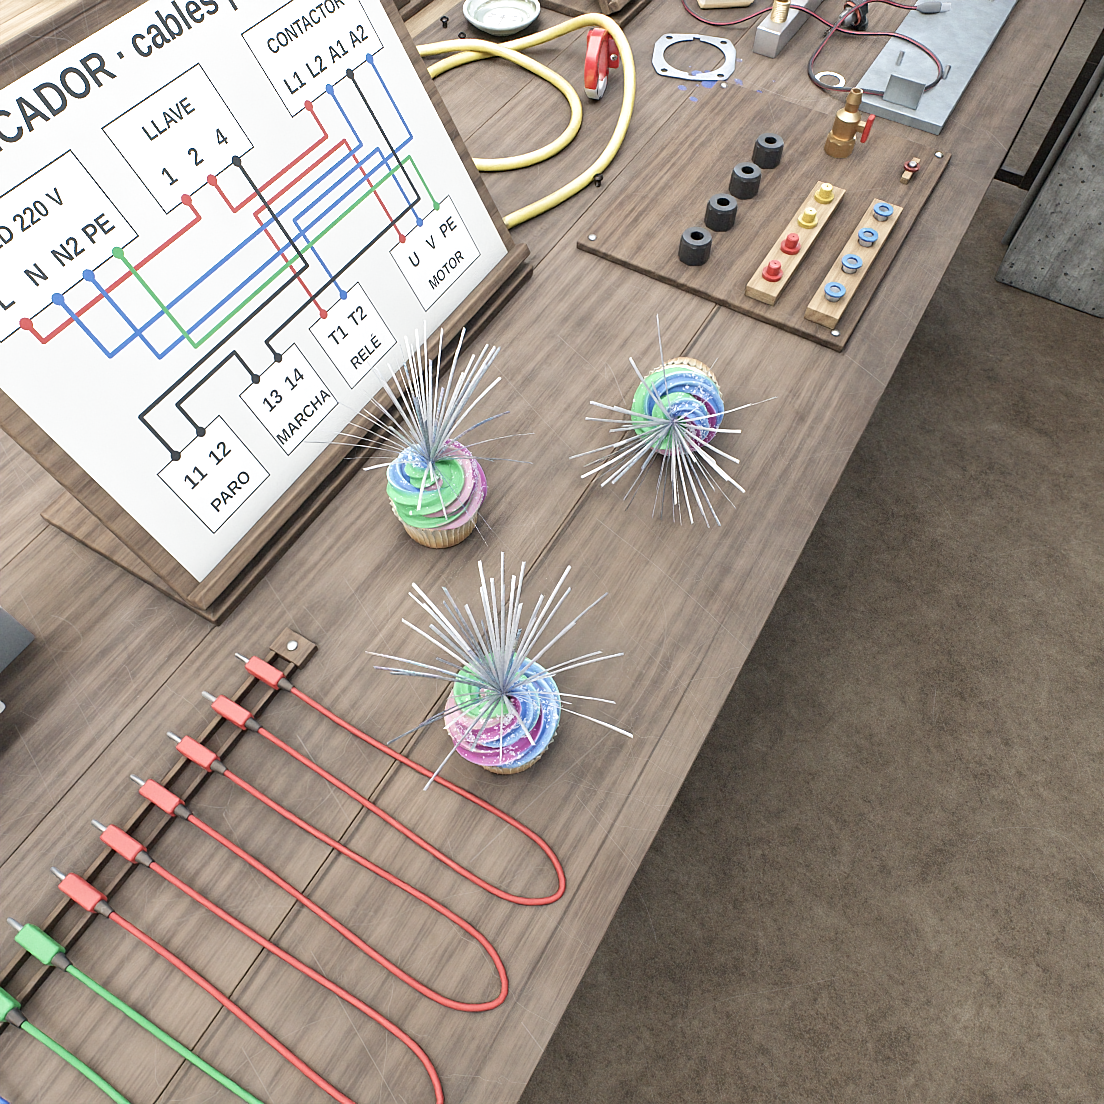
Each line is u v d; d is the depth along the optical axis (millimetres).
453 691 533
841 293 777
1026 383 1810
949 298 1946
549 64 1032
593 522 682
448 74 1019
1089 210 1755
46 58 508
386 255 706
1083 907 1262
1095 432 1741
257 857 546
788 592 1540
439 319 756
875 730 1405
